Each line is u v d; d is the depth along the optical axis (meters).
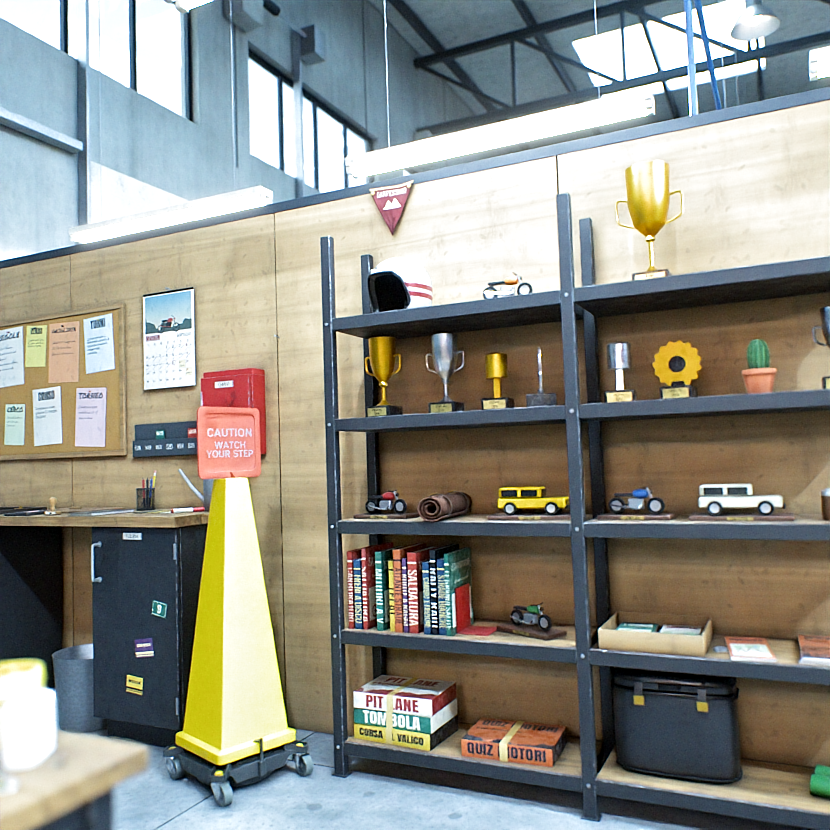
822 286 2.279
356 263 3.126
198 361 3.466
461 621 2.623
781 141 2.458
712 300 2.438
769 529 2.122
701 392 2.535
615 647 2.303
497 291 2.632
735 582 2.470
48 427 3.848
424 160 3.816
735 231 2.508
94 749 1.027
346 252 3.149
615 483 2.646
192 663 2.740
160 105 6.231
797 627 2.389
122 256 3.693
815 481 2.382
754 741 2.429
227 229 3.421
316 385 3.188
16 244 4.979
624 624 2.516
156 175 6.148
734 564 2.473
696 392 2.396
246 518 2.750
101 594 3.094
